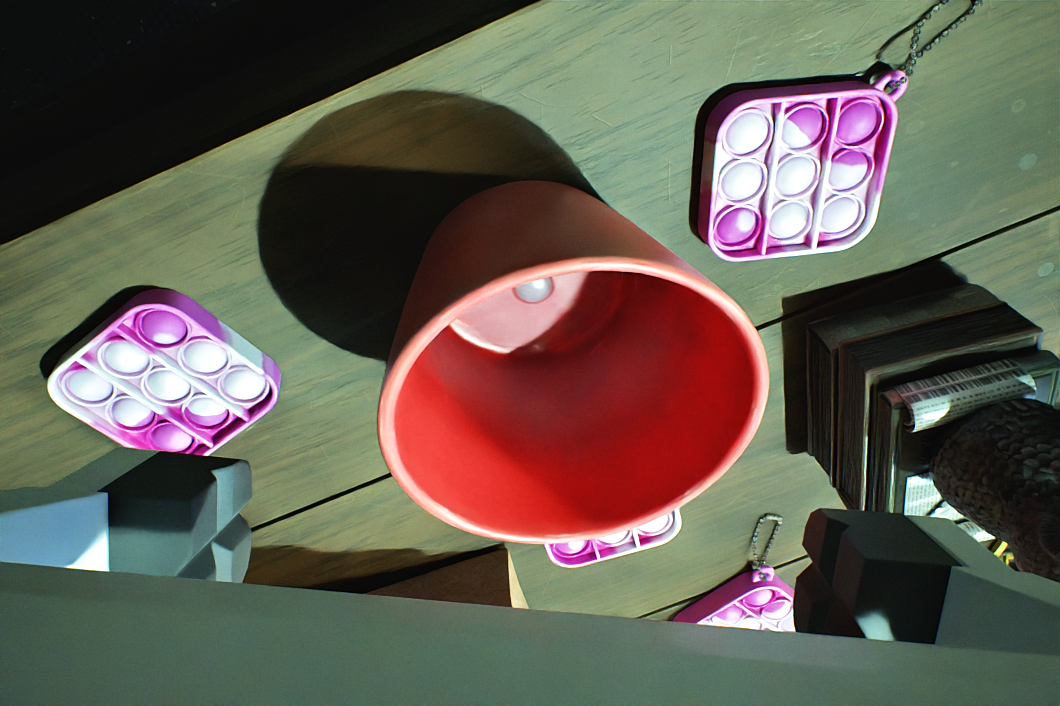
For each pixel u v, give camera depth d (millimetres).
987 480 279
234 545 97
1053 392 305
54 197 311
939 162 310
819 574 97
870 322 331
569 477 278
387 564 392
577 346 322
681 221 309
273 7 616
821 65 282
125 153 326
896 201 318
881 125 288
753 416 242
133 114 645
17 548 76
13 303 290
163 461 93
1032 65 293
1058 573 255
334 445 346
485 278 206
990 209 326
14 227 289
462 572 389
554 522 264
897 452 312
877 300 344
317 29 629
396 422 229
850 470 350
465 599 377
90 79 654
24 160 653
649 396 286
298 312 308
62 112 637
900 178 312
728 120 276
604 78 274
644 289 297
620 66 273
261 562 380
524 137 282
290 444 343
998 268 343
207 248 288
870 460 329
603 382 304
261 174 276
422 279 245
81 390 300
